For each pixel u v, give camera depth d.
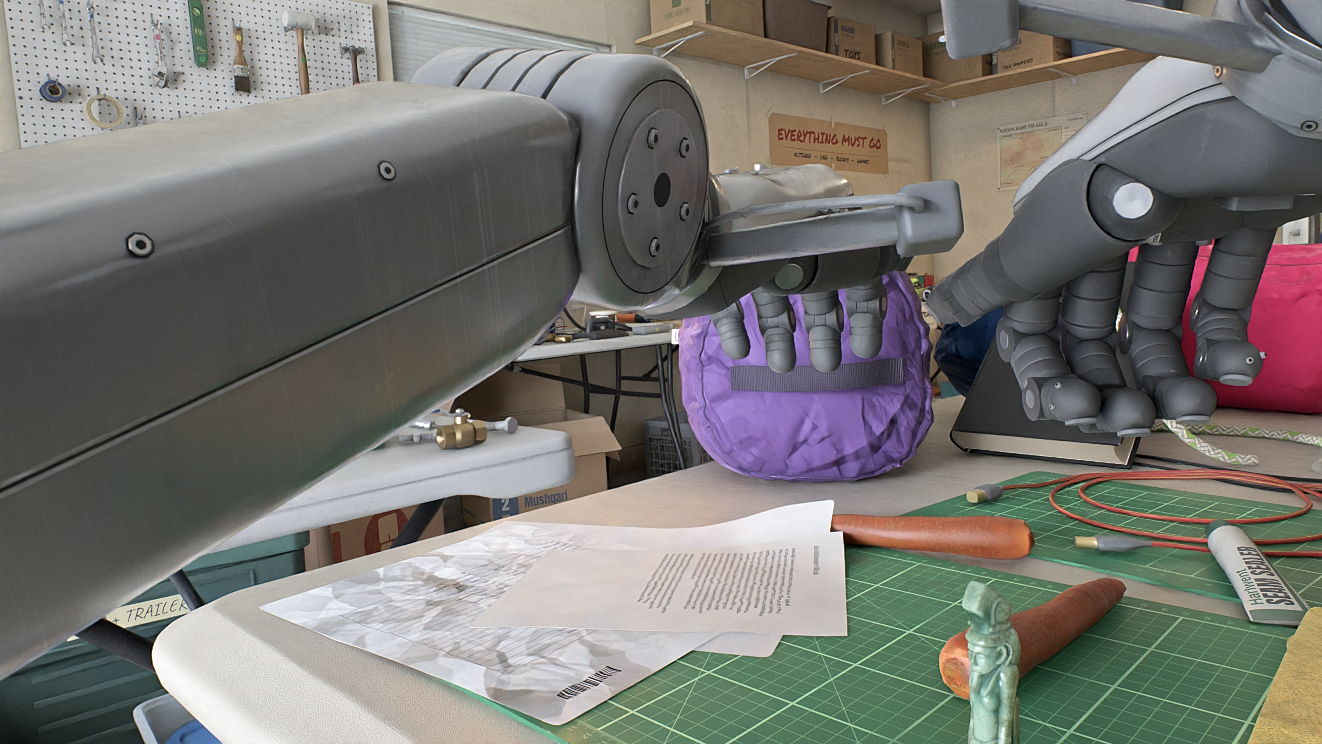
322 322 0.174
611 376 4.339
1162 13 0.236
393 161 0.184
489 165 0.207
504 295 0.222
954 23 0.223
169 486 0.152
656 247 0.273
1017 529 0.555
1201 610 0.471
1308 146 0.259
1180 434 0.784
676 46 4.372
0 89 2.612
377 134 0.186
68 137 2.713
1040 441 0.833
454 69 0.269
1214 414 1.039
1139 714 0.363
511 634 0.482
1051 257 0.343
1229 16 0.252
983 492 0.691
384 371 0.191
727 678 0.416
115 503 0.144
